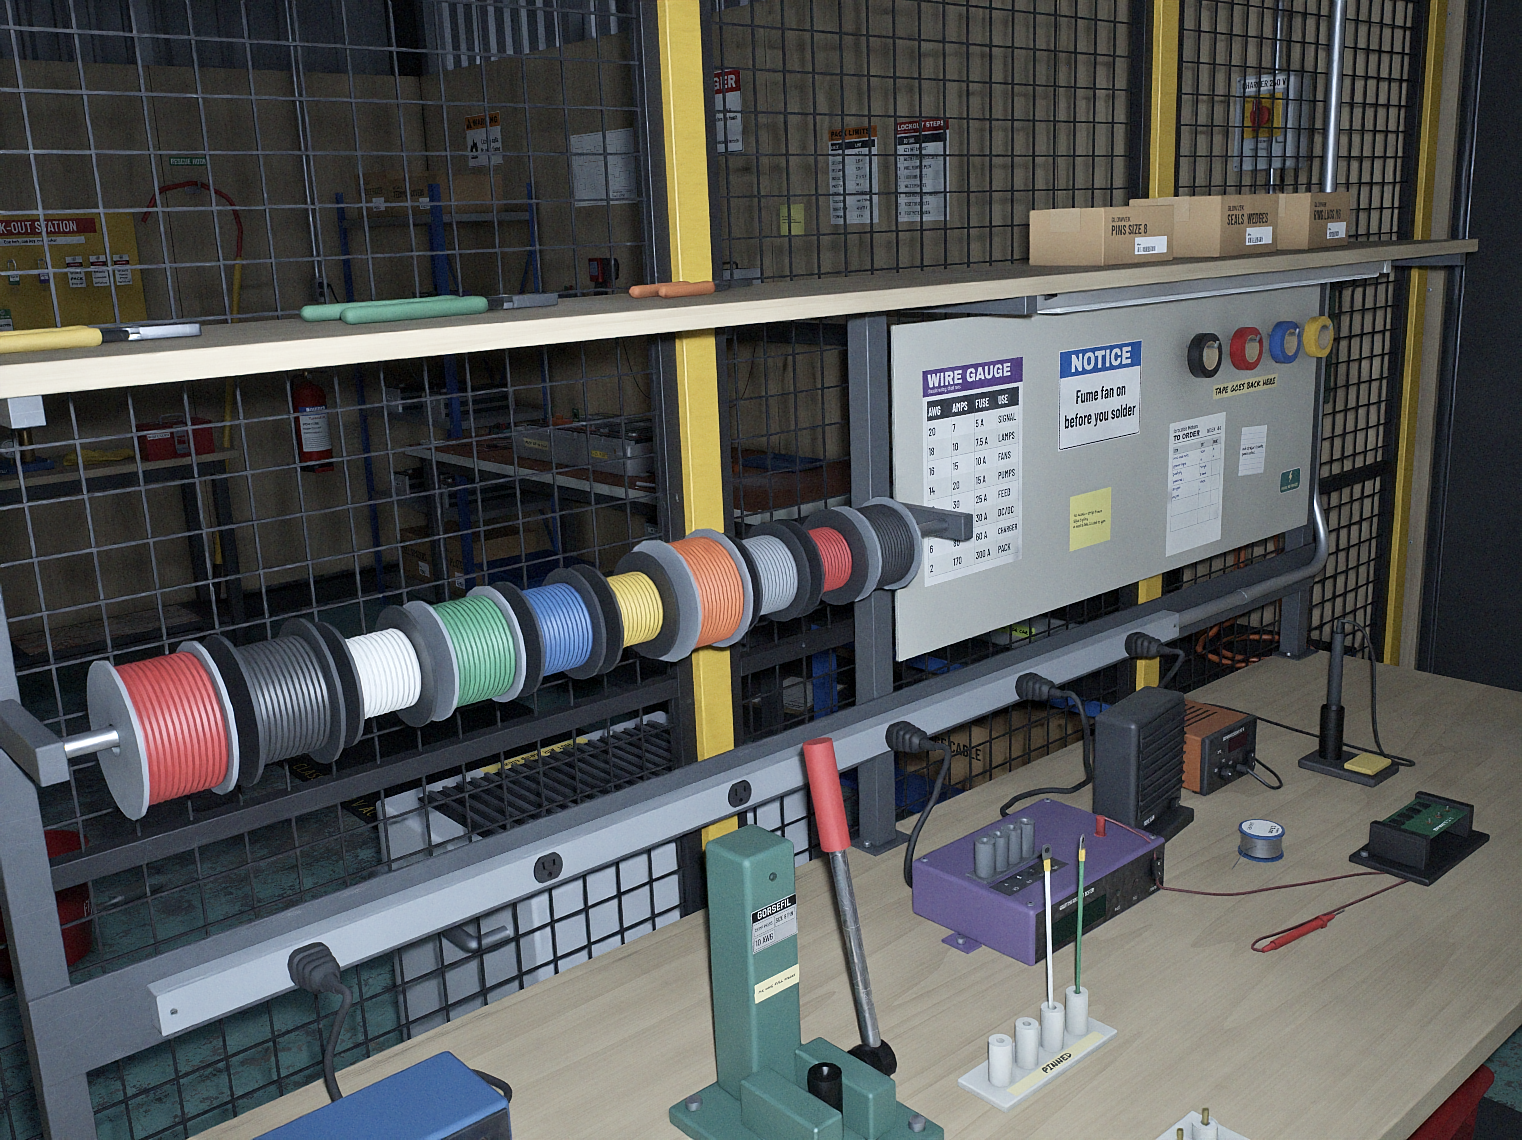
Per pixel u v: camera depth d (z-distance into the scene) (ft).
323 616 21.232
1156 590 7.937
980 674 6.219
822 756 4.066
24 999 3.722
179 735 3.338
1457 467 9.811
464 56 20.605
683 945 5.221
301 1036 10.005
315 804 4.706
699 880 5.952
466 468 17.465
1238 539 7.554
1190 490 7.150
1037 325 6.107
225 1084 9.467
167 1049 9.909
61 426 18.472
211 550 20.057
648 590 4.342
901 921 5.335
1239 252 6.113
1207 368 6.825
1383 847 5.611
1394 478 9.871
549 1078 4.432
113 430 18.915
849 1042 4.562
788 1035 4.145
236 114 19.355
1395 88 10.378
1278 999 4.710
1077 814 5.680
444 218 18.396
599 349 18.815
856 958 4.131
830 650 6.334
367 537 21.648
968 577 6.057
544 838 4.739
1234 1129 4.056
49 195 17.954
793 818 6.911
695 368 5.457
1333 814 6.118
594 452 15.632
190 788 3.432
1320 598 11.593
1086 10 12.224
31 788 3.637
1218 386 7.176
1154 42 7.193
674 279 5.369
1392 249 6.587
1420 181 9.403
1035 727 12.250
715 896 4.059
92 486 17.413
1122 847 5.370
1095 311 6.375
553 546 20.595
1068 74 12.483
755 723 14.437
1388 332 10.756
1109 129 12.272
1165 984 4.829
